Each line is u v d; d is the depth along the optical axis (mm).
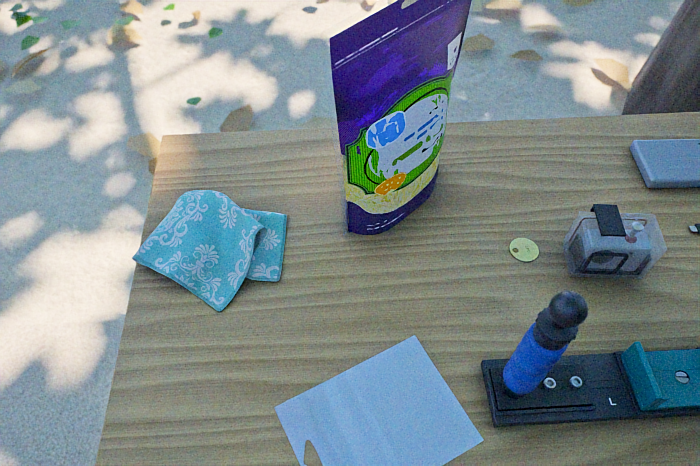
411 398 502
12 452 1242
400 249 600
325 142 699
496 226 618
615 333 539
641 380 475
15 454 1239
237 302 562
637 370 481
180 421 491
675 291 566
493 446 476
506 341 535
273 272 581
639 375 478
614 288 569
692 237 607
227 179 662
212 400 502
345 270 584
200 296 565
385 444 478
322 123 1866
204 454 474
